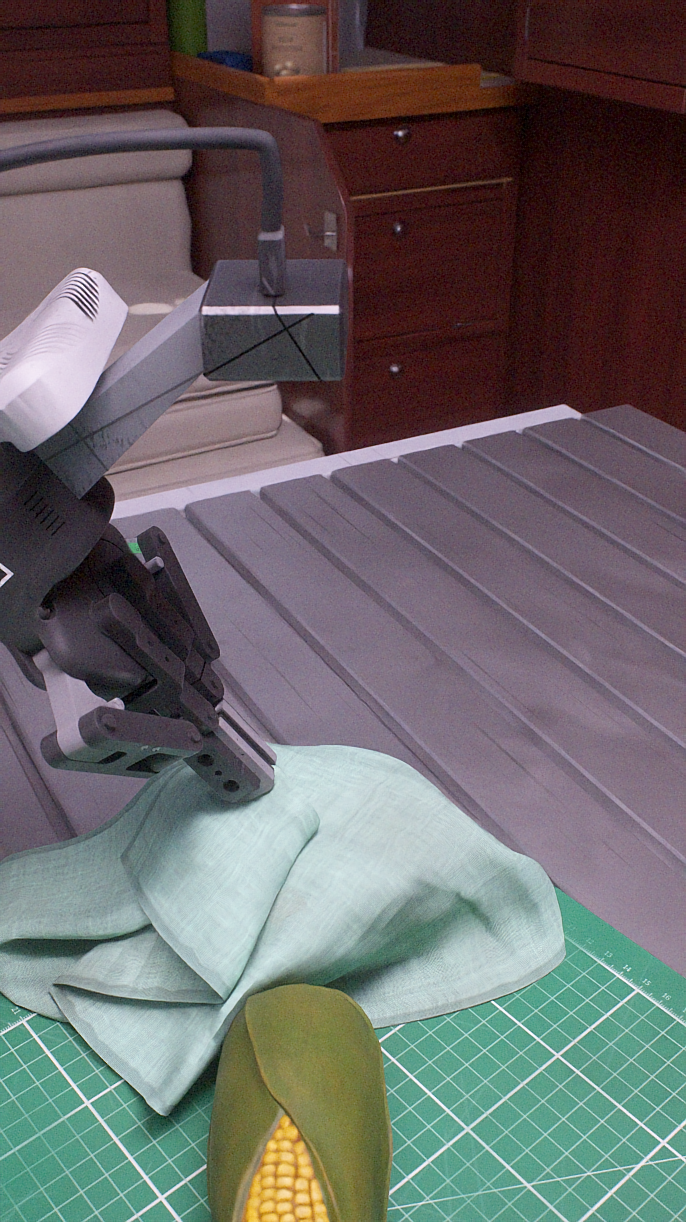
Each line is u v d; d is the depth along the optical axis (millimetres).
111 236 2034
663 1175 426
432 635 737
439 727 657
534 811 597
